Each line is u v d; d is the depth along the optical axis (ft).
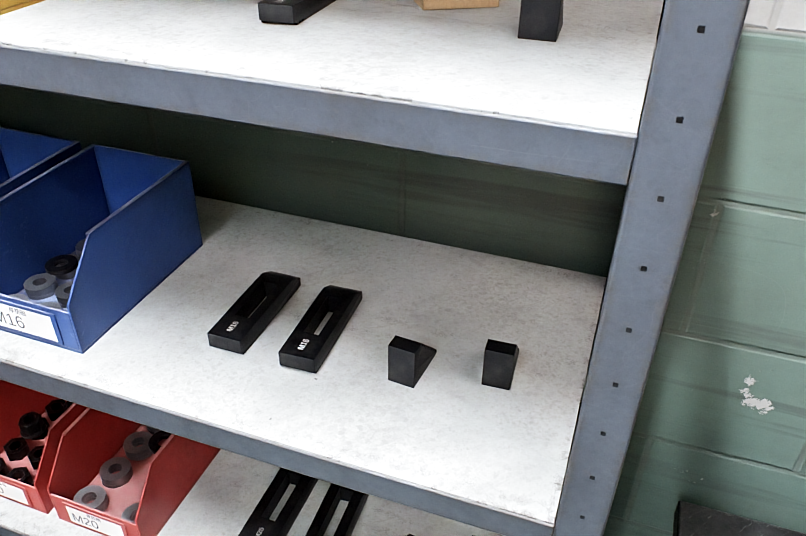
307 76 1.571
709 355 3.141
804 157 2.569
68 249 3.064
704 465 3.477
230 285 2.932
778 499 3.434
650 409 3.408
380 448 2.228
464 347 2.633
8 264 2.768
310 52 1.710
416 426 2.306
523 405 2.391
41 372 2.496
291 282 2.843
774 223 2.734
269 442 2.252
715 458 3.431
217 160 3.495
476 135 1.455
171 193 2.881
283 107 1.575
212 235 3.250
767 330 2.982
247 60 1.656
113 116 3.571
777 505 3.456
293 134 3.265
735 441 3.338
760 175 2.656
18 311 2.548
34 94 3.674
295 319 2.754
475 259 3.118
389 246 3.195
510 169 2.992
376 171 3.220
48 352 2.573
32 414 3.710
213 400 2.388
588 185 2.912
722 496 3.543
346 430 2.288
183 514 3.397
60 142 3.134
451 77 1.578
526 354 2.605
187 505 3.440
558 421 2.333
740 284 2.914
